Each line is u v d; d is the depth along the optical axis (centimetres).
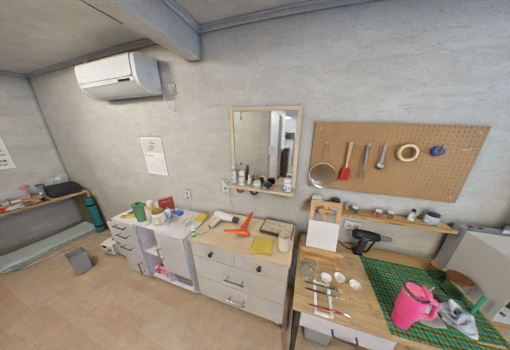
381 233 105.5
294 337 82.0
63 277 148.8
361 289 78.4
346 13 74.4
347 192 103.7
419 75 73.7
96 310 122.4
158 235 119.7
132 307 126.3
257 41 90.6
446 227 85.5
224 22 91.1
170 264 128.9
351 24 75.3
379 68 77.7
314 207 96.1
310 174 102.0
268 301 104.1
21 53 122.4
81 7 78.1
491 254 66.7
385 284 80.9
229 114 111.3
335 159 97.5
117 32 100.9
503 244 68.1
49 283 141.8
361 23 74.0
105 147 168.7
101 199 209.3
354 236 98.2
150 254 146.3
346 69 82.1
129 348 101.1
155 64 113.5
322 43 81.5
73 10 79.9
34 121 182.8
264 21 86.1
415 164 85.0
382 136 85.7
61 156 207.0
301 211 119.2
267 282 97.9
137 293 137.9
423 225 85.8
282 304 100.7
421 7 65.6
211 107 113.8
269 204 126.2
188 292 140.8
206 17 88.2
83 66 114.3
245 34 91.2
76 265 148.4
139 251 138.8
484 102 69.2
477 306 64.3
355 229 99.8
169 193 160.0
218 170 130.7
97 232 219.2
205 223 124.4
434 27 66.5
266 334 111.9
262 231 113.4
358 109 86.5
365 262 95.4
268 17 84.0
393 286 79.8
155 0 69.3
